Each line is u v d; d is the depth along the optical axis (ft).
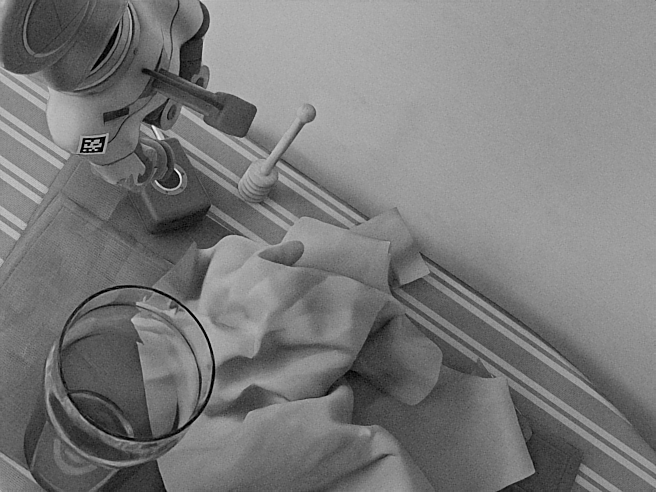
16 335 3.476
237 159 3.846
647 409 3.917
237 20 3.775
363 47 3.616
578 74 3.344
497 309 3.810
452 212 3.821
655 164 3.396
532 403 3.701
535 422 3.679
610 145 3.426
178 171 3.697
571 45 3.303
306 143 3.935
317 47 3.694
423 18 3.465
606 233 3.602
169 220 3.630
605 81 3.319
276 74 3.828
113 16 2.710
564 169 3.541
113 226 3.664
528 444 3.638
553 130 3.482
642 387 3.875
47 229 3.620
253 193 3.773
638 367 3.836
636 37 3.206
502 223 3.756
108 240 3.643
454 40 3.460
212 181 3.799
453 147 3.676
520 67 3.413
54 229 3.624
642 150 3.390
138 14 2.885
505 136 3.568
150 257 3.645
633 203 3.501
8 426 3.374
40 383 3.436
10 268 3.551
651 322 3.714
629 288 3.678
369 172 3.883
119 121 2.926
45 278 3.558
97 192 3.704
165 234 3.690
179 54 2.980
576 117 3.424
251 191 3.760
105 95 2.867
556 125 3.468
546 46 3.339
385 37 3.560
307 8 3.628
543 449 3.641
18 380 3.428
